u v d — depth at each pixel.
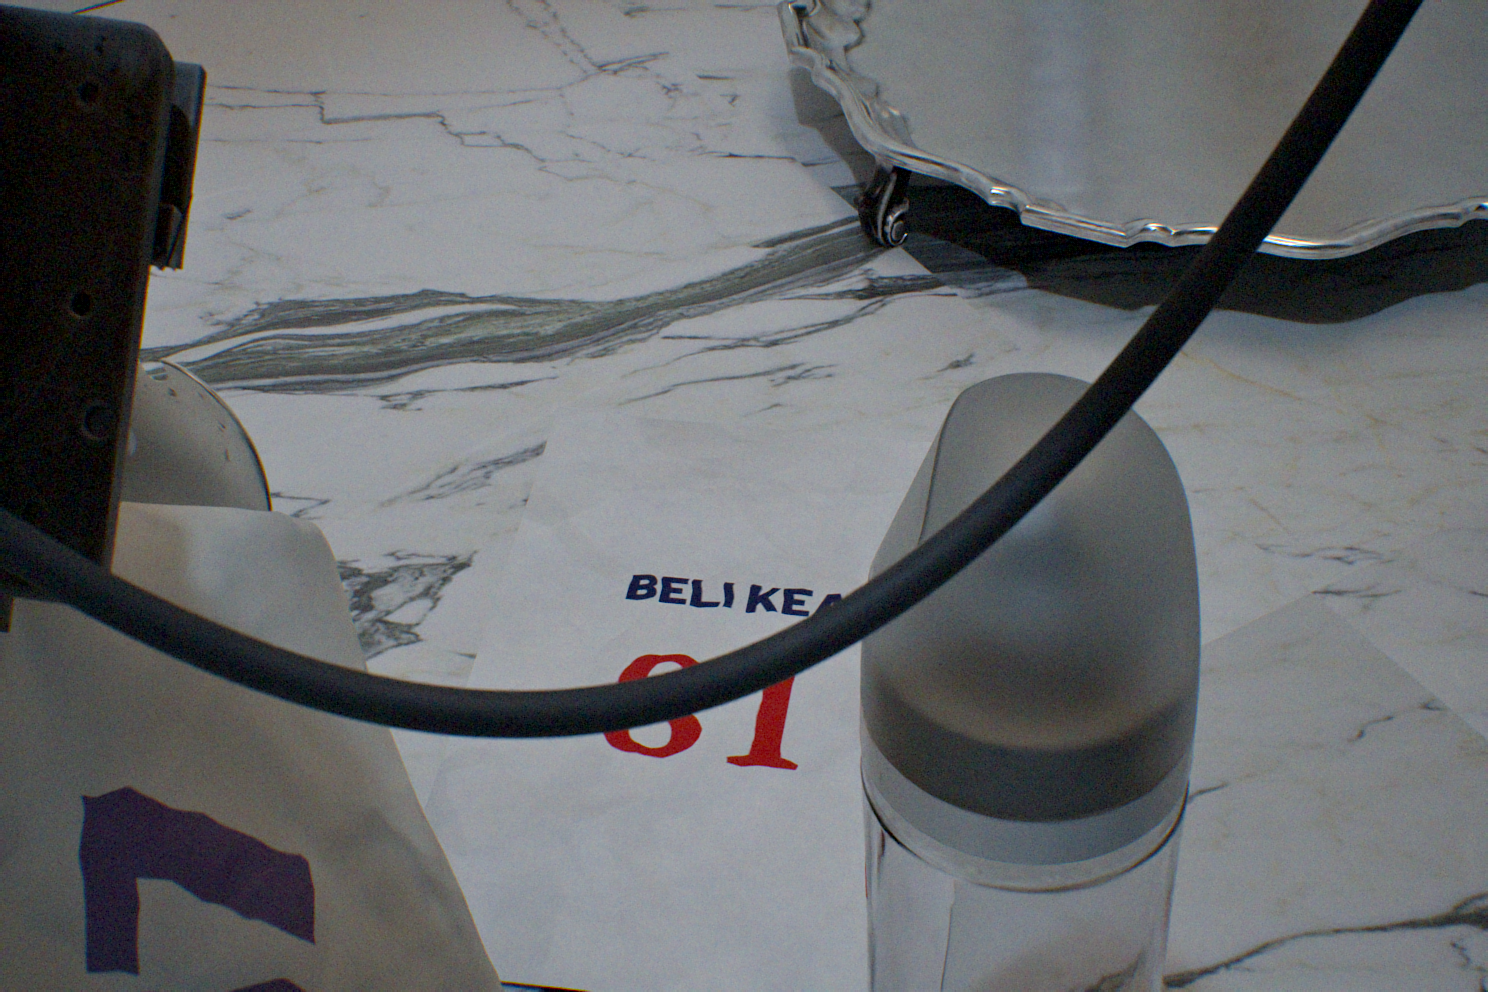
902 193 0.918
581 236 0.927
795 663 0.355
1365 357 0.870
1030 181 0.911
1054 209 0.868
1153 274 0.908
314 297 0.898
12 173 0.417
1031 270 0.910
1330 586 0.780
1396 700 0.741
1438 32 0.992
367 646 0.760
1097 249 0.920
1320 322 0.885
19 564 0.337
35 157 0.417
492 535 0.799
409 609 0.772
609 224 0.933
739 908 0.679
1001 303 0.894
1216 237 0.343
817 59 0.945
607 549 0.791
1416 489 0.815
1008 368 0.865
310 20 1.049
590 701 0.355
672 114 0.992
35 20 0.420
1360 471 0.822
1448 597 0.776
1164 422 0.842
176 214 0.428
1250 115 0.945
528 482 0.819
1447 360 0.868
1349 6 1.008
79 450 0.411
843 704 0.738
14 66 0.419
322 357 0.870
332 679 0.349
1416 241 0.924
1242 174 0.914
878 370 0.864
